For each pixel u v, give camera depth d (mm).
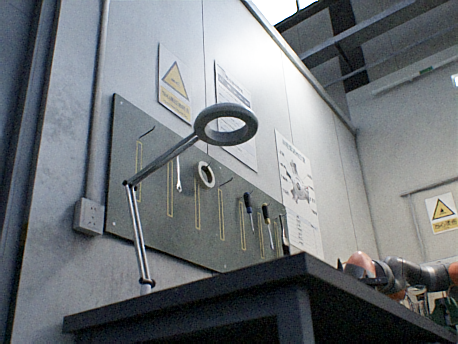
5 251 1164
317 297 991
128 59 1787
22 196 1251
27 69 1418
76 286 1279
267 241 2283
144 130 1712
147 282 1266
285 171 2773
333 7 5233
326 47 4665
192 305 989
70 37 1550
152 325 1044
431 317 1880
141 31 1920
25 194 1261
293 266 840
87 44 1612
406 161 4126
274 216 2433
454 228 3695
